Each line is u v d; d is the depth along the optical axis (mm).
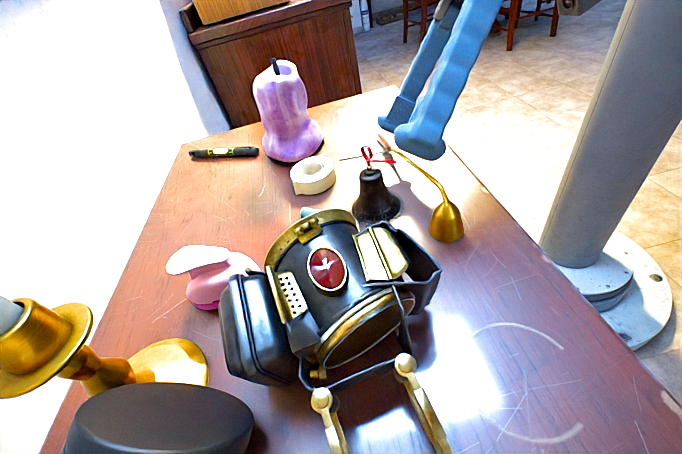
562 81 1917
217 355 248
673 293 905
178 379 226
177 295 303
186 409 174
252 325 171
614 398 176
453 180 340
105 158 391
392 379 208
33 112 308
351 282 178
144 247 370
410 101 333
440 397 195
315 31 808
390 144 387
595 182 687
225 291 187
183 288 308
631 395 176
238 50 809
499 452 170
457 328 223
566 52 2196
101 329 292
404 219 313
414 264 222
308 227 197
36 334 152
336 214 215
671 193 1156
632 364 186
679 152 1294
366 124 472
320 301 179
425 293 195
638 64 527
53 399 257
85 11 427
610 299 834
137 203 429
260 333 168
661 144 601
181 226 385
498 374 197
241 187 420
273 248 205
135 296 314
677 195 1144
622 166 638
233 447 153
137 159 456
